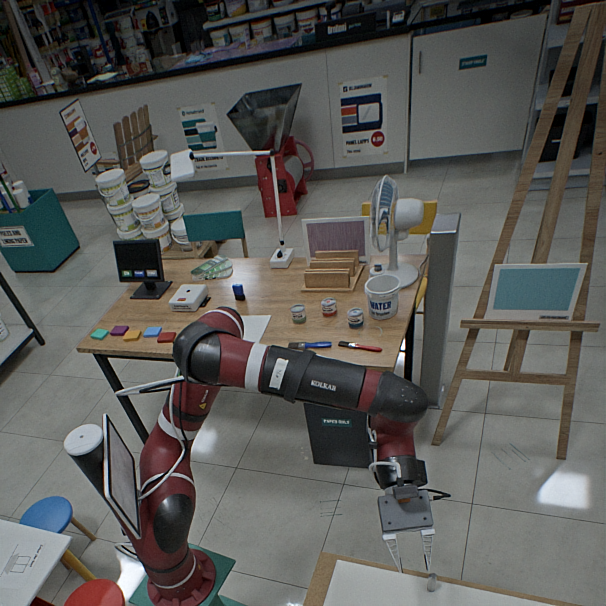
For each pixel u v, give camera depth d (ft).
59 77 16.923
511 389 8.517
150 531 3.791
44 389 11.538
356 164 15.055
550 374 6.634
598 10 4.325
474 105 13.048
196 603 4.470
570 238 10.945
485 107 13.003
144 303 8.017
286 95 13.568
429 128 13.774
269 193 14.402
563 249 10.743
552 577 6.353
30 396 11.476
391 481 3.184
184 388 3.706
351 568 4.109
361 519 7.500
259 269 7.930
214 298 7.654
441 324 7.365
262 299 7.344
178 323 7.413
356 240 7.025
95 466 3.199
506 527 6.922
